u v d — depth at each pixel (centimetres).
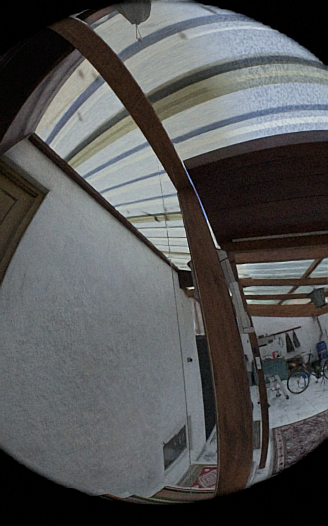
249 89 36.3
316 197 60.3
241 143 55.2
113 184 124.2
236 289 39.1
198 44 26.0
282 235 94.3
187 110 50.1
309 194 61.0
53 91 50.0
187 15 14.2
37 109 54.5
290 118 40.8
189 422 152.8
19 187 85.6
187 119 53.5
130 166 100.1
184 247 198.7
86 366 80.2
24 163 81.2
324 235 78.0
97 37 19.7
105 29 20.7
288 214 77.5
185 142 65.3
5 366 43.5
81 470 33.0
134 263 170.0
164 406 124.2
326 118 31.0
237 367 30.2
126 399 92.9
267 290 267.6
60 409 53.8
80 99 60.3
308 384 227.4
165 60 33.6
